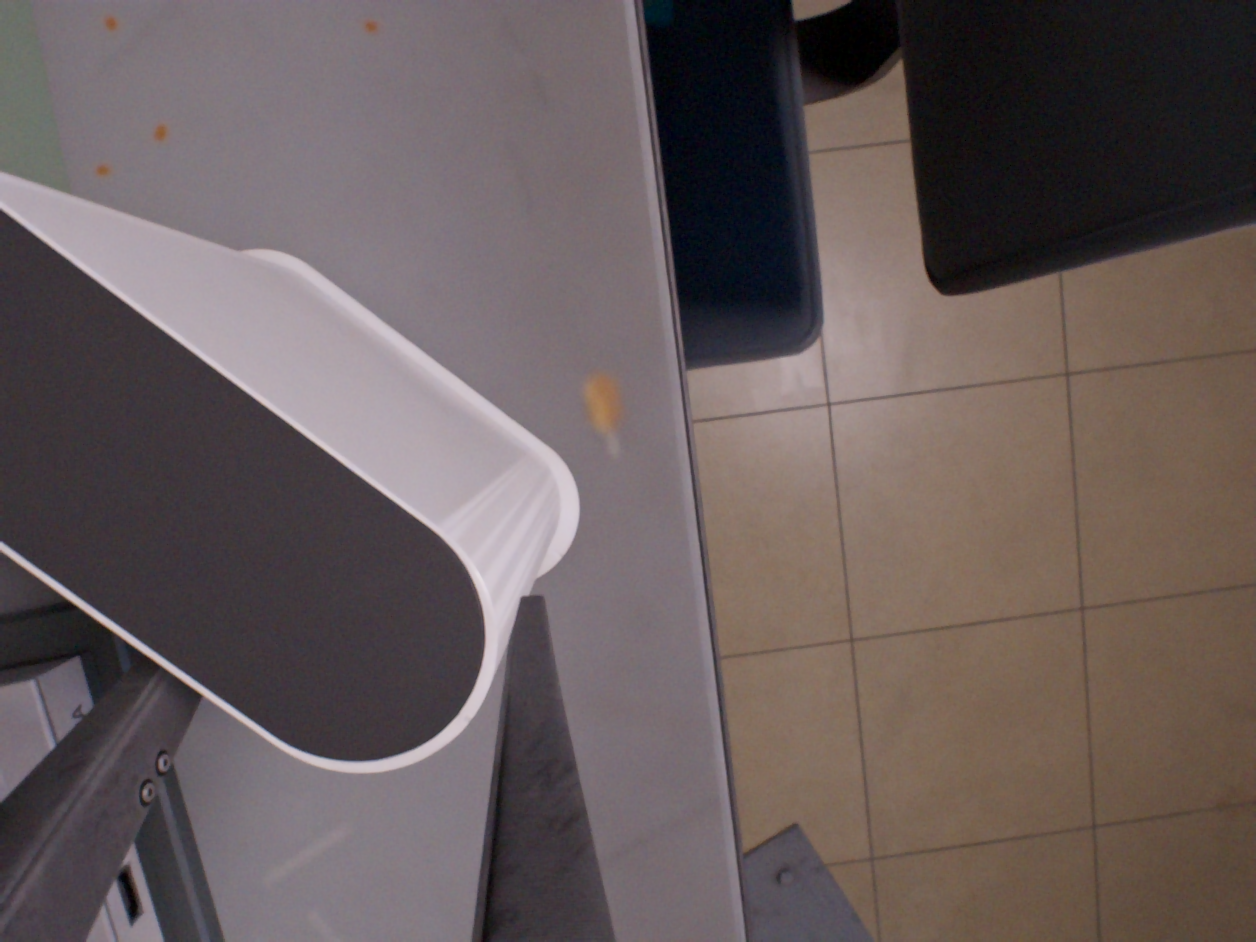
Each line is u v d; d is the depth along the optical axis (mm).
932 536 1062
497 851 91
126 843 108
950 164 391
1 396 105
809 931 1107
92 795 102
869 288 1025
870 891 1115
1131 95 260
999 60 335
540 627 128
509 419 233
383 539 108
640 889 254
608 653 246
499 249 232
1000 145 344
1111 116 273
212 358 106
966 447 1050
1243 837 1120
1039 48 308
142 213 228
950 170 392
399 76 226
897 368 1037
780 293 596
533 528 165
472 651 110
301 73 225
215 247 174
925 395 1041
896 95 999
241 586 109
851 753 1092
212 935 244
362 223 230
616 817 251
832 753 1092
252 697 110
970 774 1100
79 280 104
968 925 1125
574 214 231
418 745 112
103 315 104
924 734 1092
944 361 1037
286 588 109
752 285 592
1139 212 275
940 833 1108
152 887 234
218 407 106
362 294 232
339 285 232
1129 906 1127
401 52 225
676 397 238
